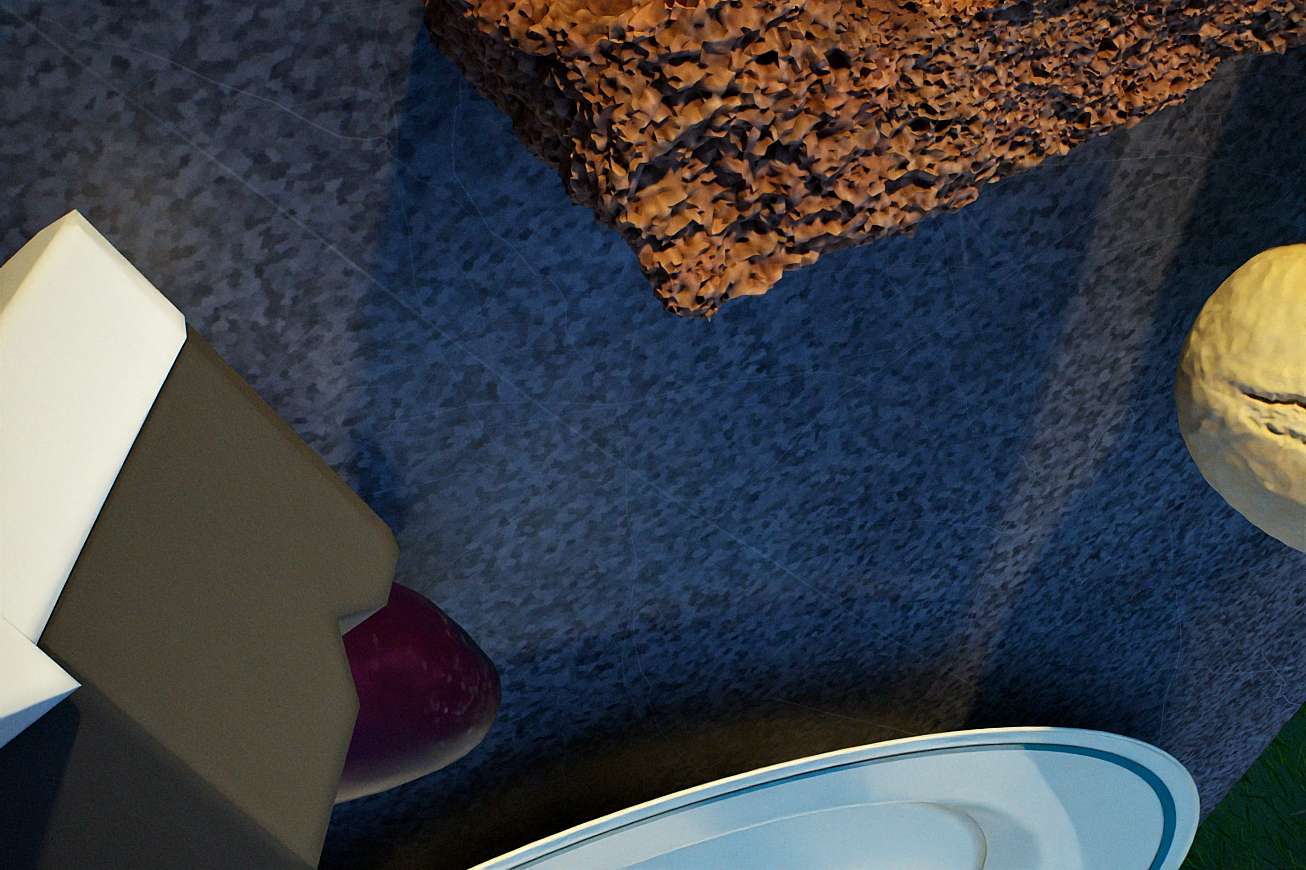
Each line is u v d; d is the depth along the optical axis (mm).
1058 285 397
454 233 300
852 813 523
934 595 468
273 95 261
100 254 50
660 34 224
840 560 434
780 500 404
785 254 249
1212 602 556
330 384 311
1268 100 385
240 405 53
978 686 518
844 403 390
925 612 473
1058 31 247
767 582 426
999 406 420
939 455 423
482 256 307
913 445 414
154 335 51
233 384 53
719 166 239
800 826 513
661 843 448
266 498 52
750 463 389
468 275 309
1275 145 398
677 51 224
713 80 229
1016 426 430
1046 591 497
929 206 251
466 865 451
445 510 350
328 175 278
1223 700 619
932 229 362
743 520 403
